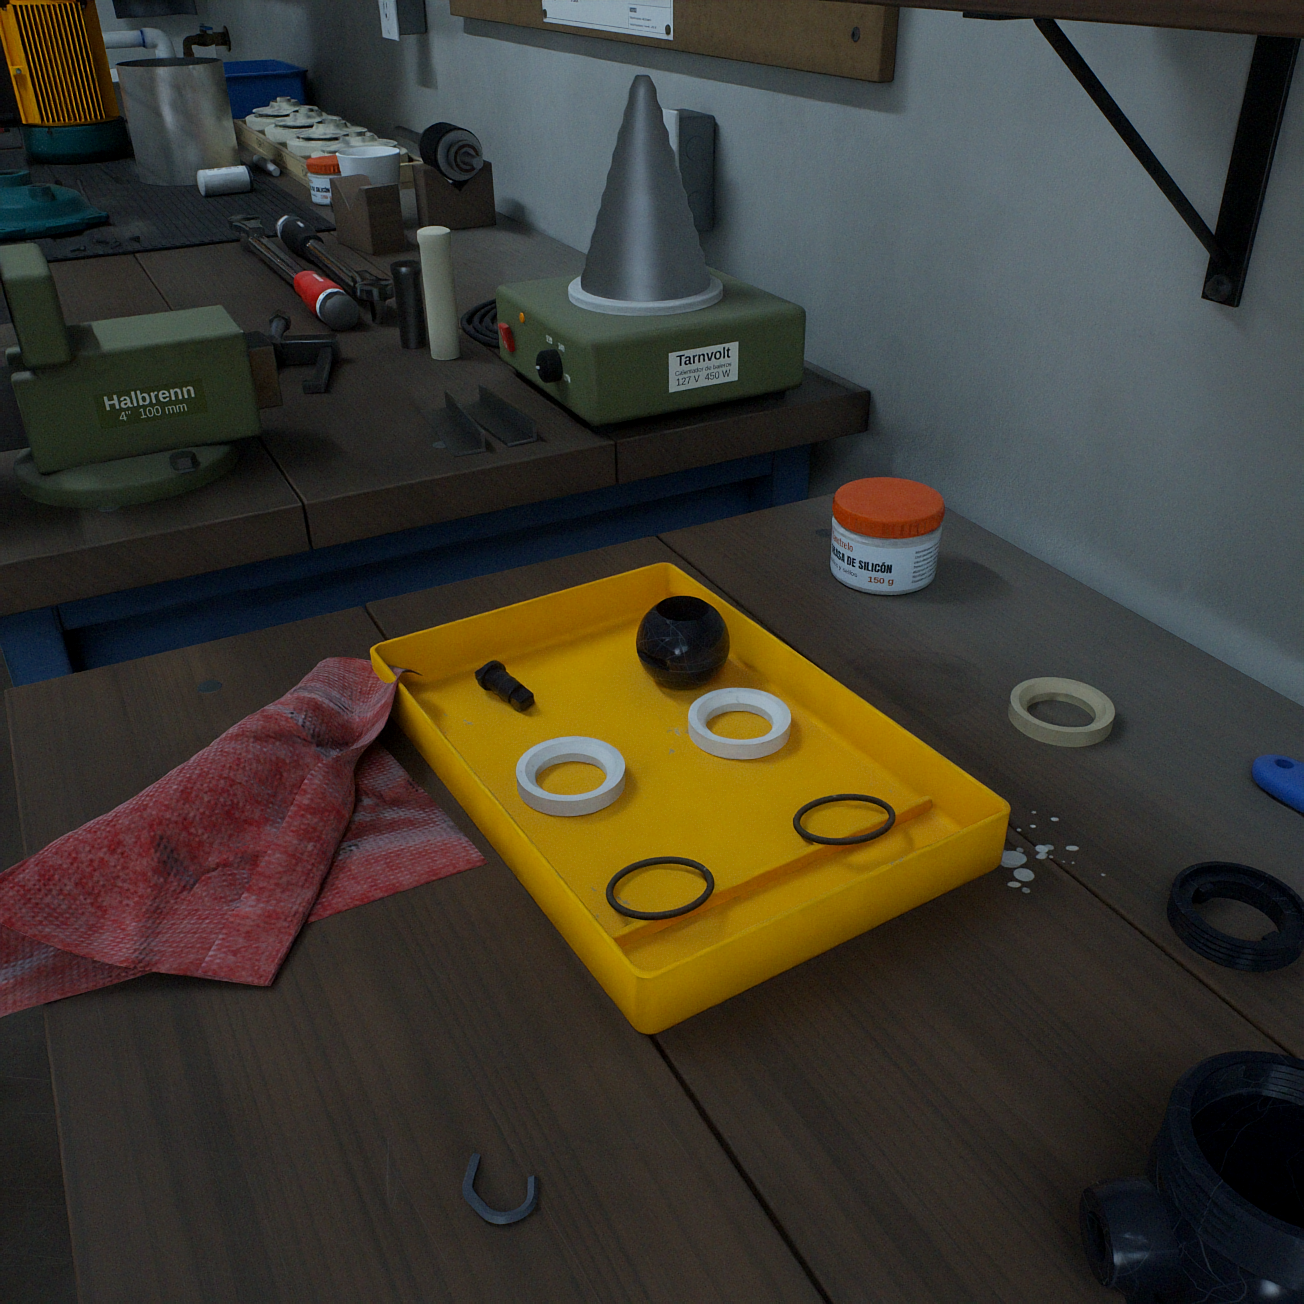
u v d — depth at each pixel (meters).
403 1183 0.435
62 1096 0.468
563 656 0.739
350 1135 0.452
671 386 0.924
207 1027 0.497
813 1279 0.406
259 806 0.590
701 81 1.125
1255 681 0.712
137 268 1.392
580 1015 0.500
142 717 0.692
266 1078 0.475
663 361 0.911
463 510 0.881
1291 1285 0.333
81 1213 0.426
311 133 1.893
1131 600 0.813
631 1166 0.439
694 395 0.937
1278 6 0.397
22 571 0.758
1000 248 0.841
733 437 0.963
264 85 2.268
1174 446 0.751
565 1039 0.490
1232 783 0.629
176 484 0.834
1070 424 0.823
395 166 1.515
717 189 1.146
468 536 0.936
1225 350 0.702
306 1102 0.465
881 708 0.692
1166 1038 0.487
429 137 1.506
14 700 0.709
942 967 0.521
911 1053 0.482
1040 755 0.651
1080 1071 0.473
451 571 0.982
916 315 0.937
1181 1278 0.357
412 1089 0.469
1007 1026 0.493
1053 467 0.847
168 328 0.846
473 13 1.516
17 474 0.838
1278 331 0.670
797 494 1.068
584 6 1.251
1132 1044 0.484
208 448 0.864
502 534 0.988
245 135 2.119
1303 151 0.632
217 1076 0.476
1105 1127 0.451
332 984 0.516
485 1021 0.498
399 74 1.879
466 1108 0.462
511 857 0.565
